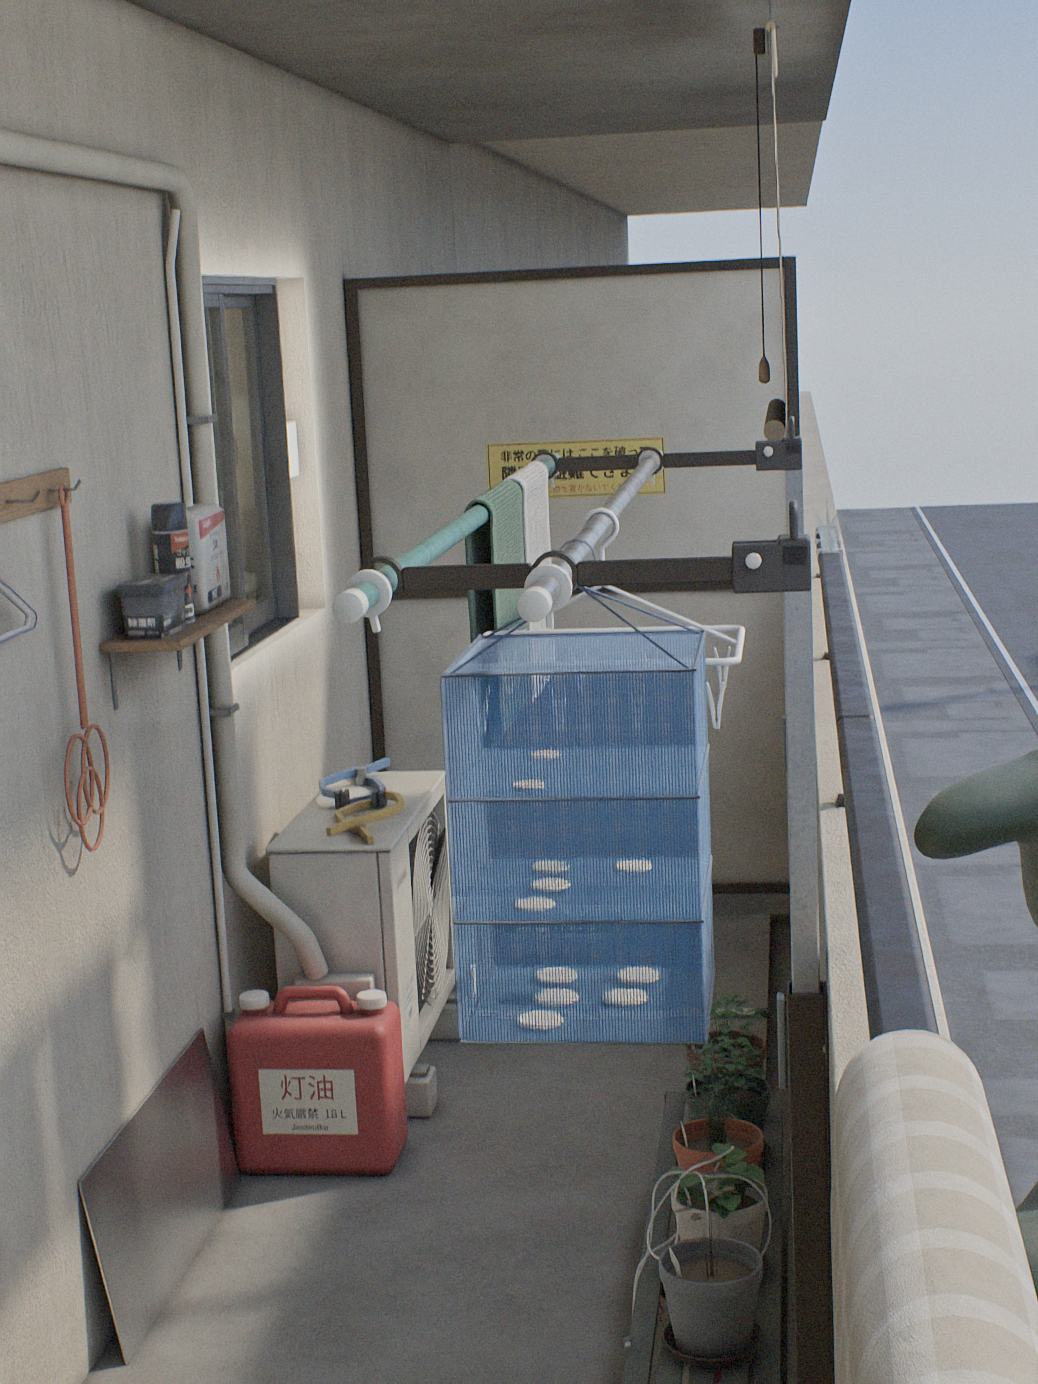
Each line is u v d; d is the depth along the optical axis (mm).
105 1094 3577
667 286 5525
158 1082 3858
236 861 4264
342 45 4596
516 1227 3932
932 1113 1522
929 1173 1417
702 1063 3396
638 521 5658
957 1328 1205
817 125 8053
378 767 4936
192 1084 4027
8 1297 3125
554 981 2699
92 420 3589
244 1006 4216
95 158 3456
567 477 5660
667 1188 3512
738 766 5754
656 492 5636
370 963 4365
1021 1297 1279
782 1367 3428
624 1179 4123
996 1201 1410
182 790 4063
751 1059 3577
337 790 4669
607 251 13879
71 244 3504
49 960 3326
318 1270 3795
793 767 2283
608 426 5619
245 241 4628
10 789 3178
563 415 5630
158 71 4013
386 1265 3801
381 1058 4132
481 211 8206
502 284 5583
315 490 5276
